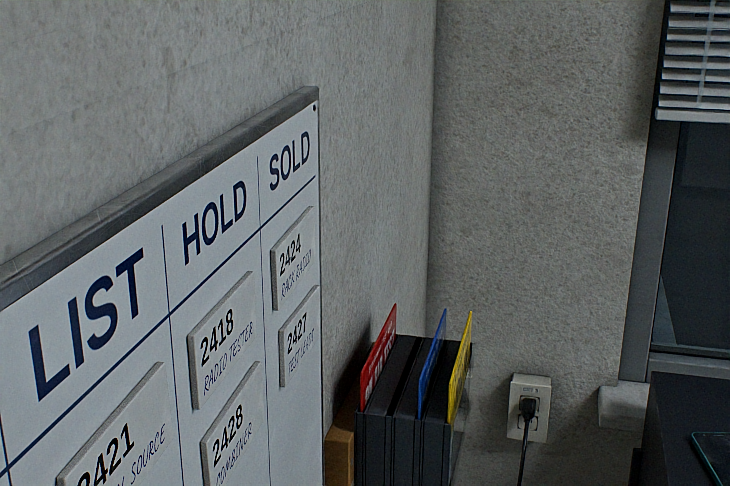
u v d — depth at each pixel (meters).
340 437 0.905
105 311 0.405
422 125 1.349
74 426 0.387
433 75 1.414
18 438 0.346
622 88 1.358
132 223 0.424
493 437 1.630
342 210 0.893
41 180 0.370
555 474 1.627
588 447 1.591
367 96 0.960
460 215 1.494
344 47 0.844
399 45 1.112
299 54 0.706
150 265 0.447
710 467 1.128
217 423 0.549
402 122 1.180
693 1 1.272
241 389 0.586
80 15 0.388
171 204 0.465
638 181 1.402
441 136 1.453
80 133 0.396
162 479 0.484
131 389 0.438
